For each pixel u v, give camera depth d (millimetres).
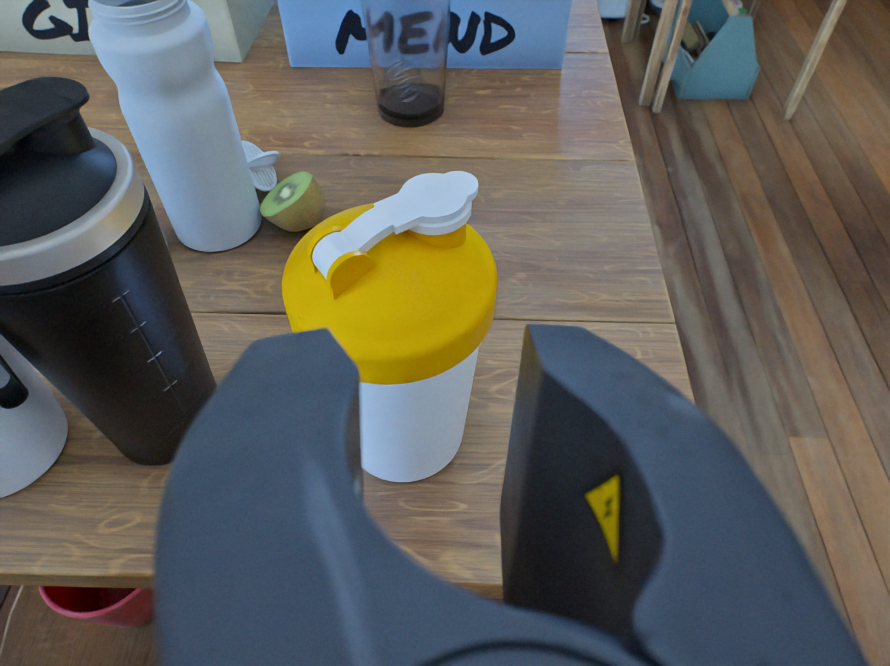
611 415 101
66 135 276
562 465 115
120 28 399
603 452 101
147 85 420
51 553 382
